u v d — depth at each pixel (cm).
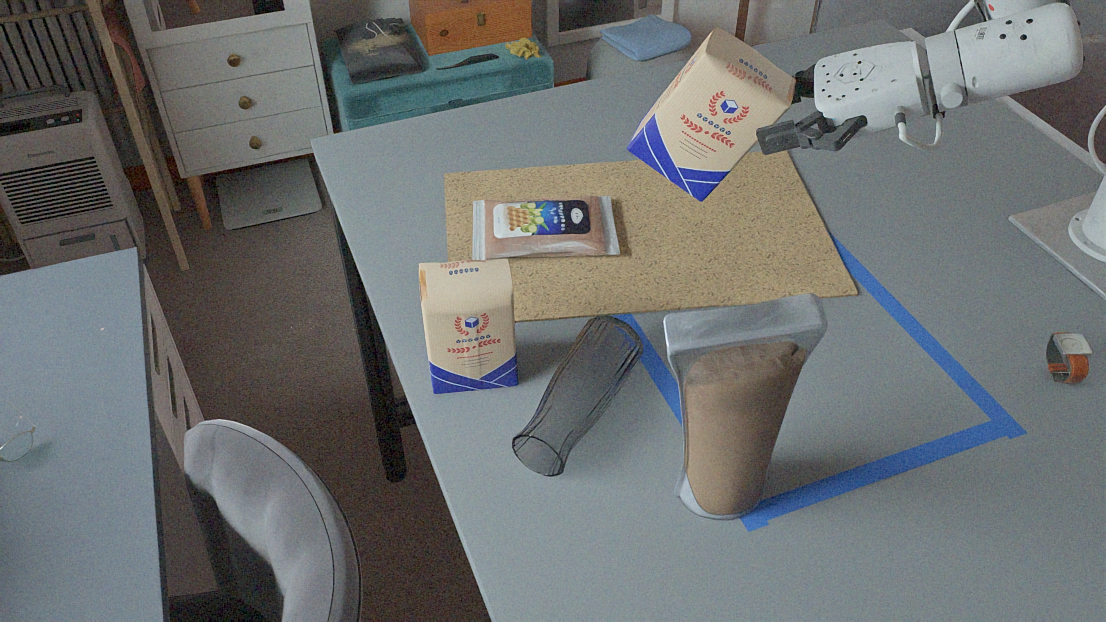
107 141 256.5
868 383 121.2
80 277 161.2
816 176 153.5
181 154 269.0
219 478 133.3
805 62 179.9
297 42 259.4
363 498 217.3
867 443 114.2
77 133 243.4
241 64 258.2
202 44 251.2
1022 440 114.3
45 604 117.2
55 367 146.1
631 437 115.2
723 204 147.7
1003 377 121.6
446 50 275.3
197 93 259.2
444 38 272.7
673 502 108.4
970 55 93.2
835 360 124.1
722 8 335.3
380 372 197.6
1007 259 138.2
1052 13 90.9
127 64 262.2
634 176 153.3
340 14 290.7
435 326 112.4
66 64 264.2
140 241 270.9
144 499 128.3
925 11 264.5
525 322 129.8
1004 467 111.4
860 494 108.9
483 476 111.3
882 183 151.9
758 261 137.8
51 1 253.0
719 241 141.2
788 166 154.8
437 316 111.4
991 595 99.6
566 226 138.7
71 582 119.3
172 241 267.9
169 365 169.9
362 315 184.6
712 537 105.0
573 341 127.1
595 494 109.3
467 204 148.4
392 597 199.2
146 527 125.1
